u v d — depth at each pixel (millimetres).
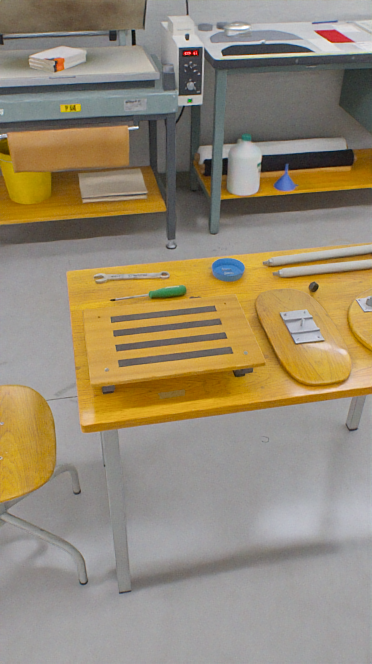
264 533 1923
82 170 3459
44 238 3296
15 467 1535
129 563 1839
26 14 2824
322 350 1424
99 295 1619
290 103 3609
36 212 3072
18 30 2912
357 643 1665
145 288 1647
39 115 2681
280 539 1908
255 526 1942
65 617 1710
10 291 2914
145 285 1657
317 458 2158
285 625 1701
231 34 3033
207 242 3286
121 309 1426
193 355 1302
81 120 2743
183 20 2838
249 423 2281
